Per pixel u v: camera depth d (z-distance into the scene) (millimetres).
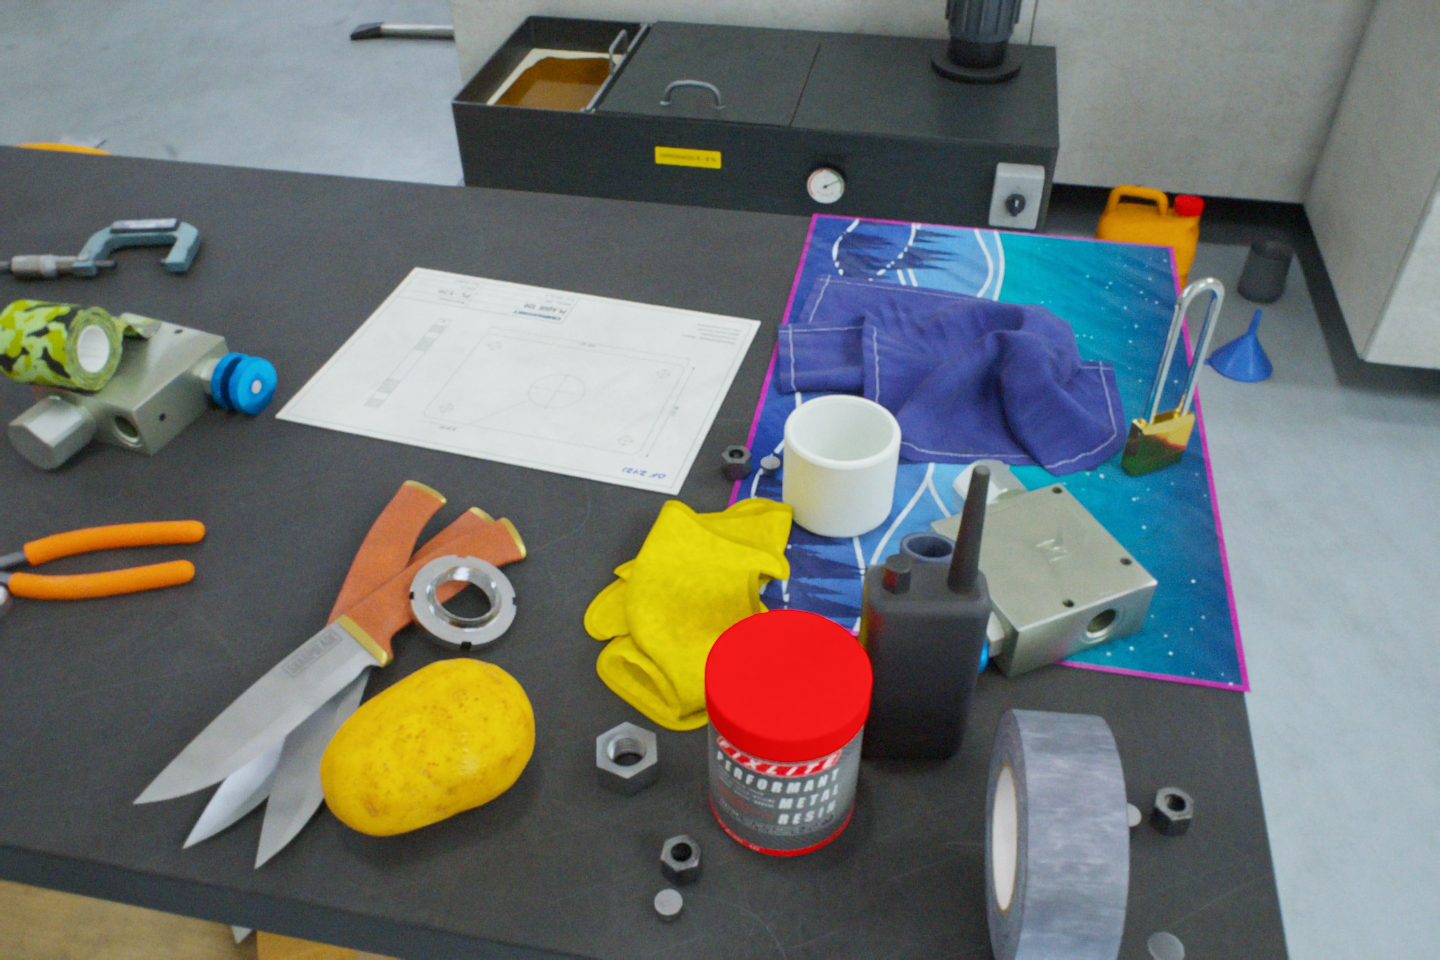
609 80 2230
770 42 2355
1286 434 2111
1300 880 1450
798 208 2164
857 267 976
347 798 539
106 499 765
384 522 713
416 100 3245
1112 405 830
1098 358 875
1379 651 1727
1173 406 830
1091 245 1001
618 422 822
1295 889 1441
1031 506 692
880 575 548
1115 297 939
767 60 2285
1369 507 1963
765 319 920
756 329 907
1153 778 598
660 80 2215
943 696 571
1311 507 1964
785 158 2105
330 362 878
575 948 532
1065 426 777
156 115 3182
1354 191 2169
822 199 2113
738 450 774
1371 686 1678
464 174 2257
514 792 595
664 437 808
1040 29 2346
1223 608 684
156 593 701
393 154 2992
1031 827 460
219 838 576
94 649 668
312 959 1048
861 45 2343
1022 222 2046
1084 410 779
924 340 890
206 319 926
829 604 689
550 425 820
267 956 1035
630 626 655
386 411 833
